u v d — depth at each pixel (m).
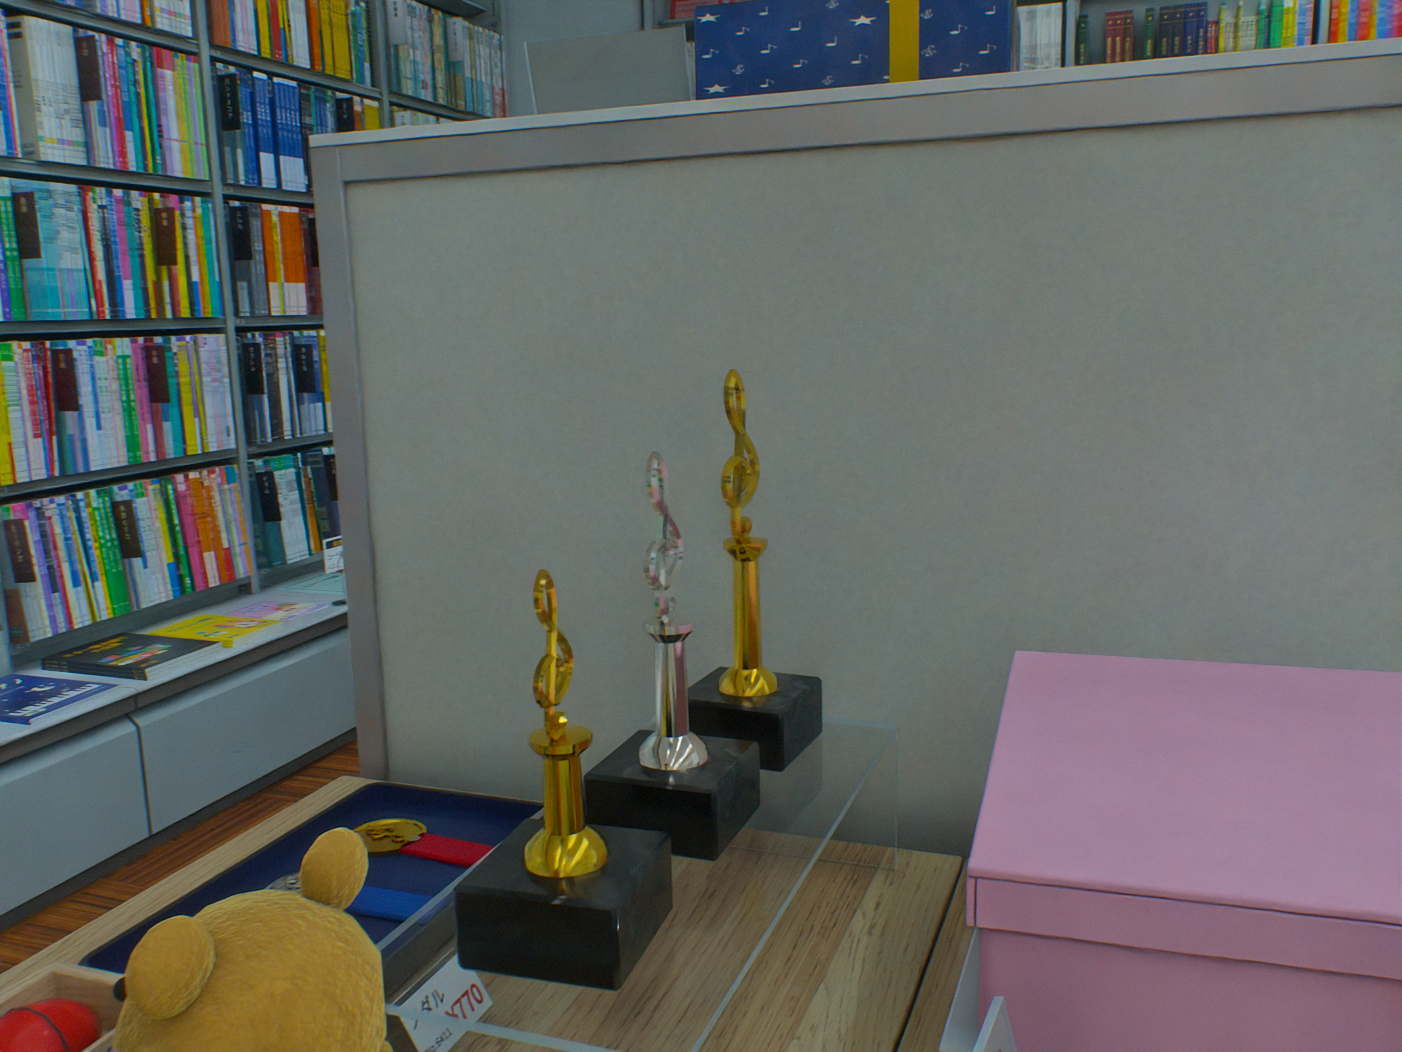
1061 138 0.666
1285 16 4.062
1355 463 0.644
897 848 0.746
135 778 2.585
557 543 0.822
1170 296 0.661
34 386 2.712
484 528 0.840
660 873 0.472
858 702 0.766
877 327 0.720
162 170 3.052
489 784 0.877
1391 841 0.420
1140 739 0.523
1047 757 0.506
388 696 0.894
